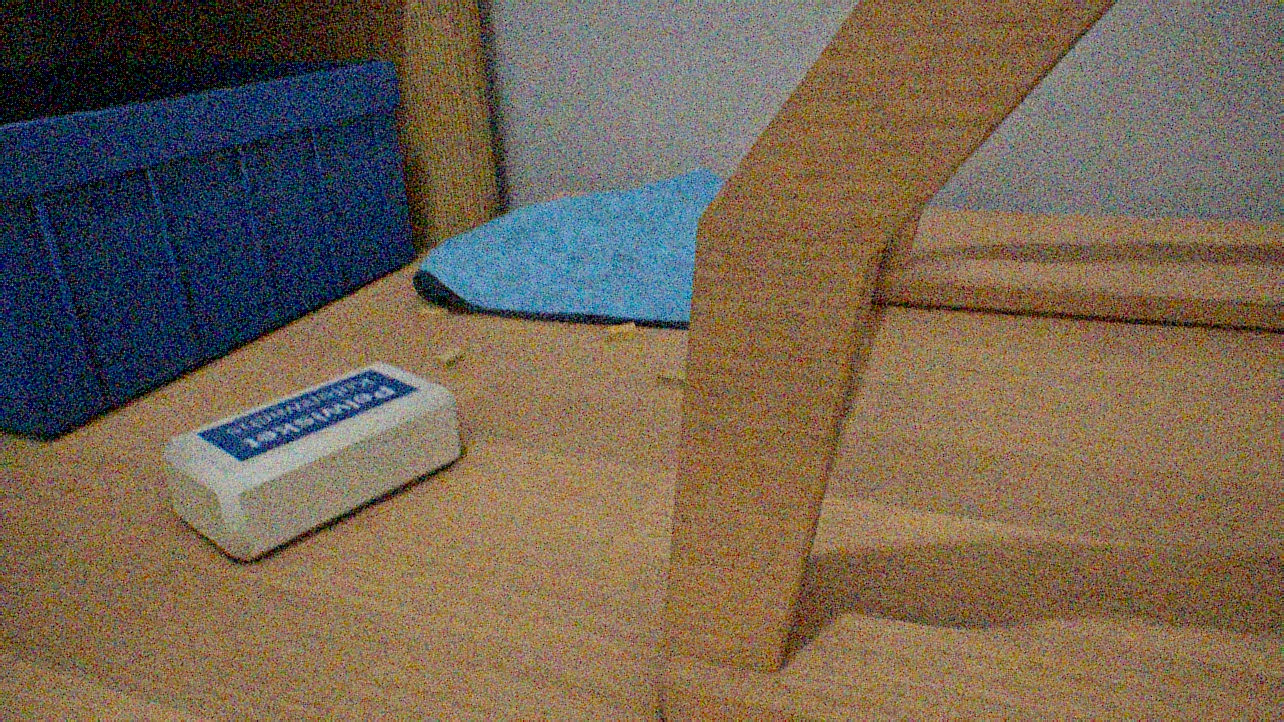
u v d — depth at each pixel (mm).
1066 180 592
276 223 549
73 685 223
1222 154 556
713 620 192
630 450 318
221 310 518
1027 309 415
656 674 217
